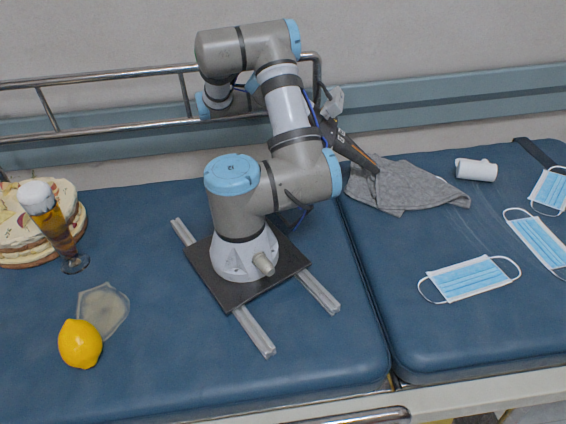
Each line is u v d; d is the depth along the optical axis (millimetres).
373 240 814
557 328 650
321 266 771
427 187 909
